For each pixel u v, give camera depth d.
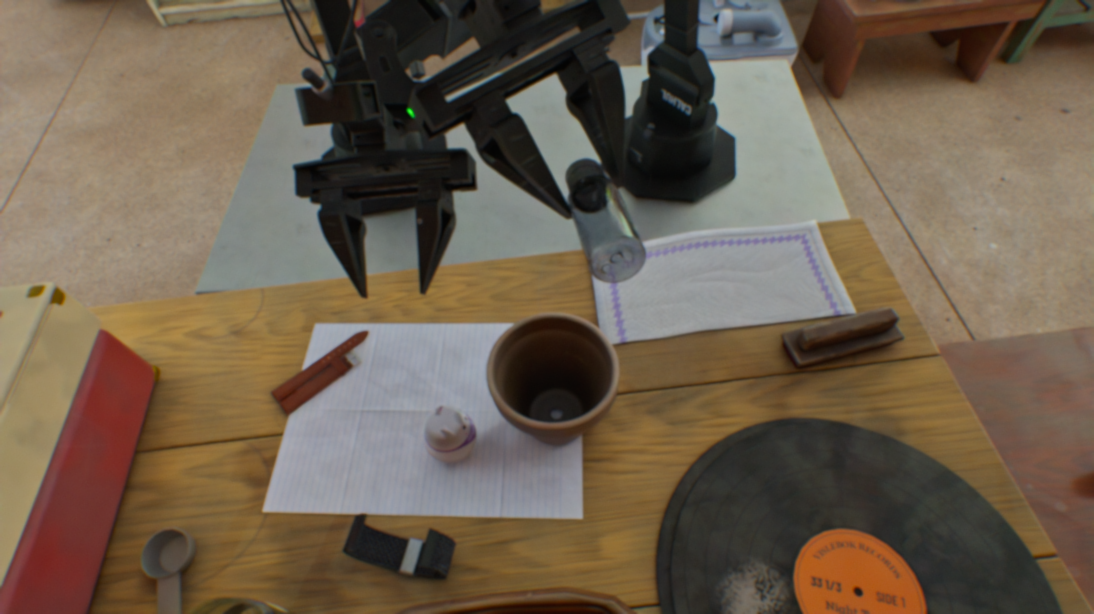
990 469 0.535
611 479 0.546
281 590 0.506
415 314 0.659
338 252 0.489
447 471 0.557
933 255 1.589
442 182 0.481
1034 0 1.732
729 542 0.506
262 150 0.980
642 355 0.617
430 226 0.475
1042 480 0.762
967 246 1.600
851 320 0.579
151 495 0.558
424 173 0.481
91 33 2.418
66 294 0.508
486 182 0.911
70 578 0.478
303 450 0.575
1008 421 0.807
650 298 0.654
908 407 0.571
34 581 0.446
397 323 0.654
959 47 2.010
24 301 0.484
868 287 0.650
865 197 1.716
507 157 0.362
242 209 0.905
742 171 0.898
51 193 1.895
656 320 0.638
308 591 0.504
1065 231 1.612
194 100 2.136
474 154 0.948
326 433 0.584
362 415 0.593
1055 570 0.488
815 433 0.555
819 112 1.932
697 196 0.861
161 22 2.405
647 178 0.886
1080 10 1.890
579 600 0.399
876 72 2.032
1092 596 0.689
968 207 1.676
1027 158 1.770
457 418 0.522
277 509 0.544
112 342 0.556
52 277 1.697
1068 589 0.480
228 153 1.963
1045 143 1.801
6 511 0.430
